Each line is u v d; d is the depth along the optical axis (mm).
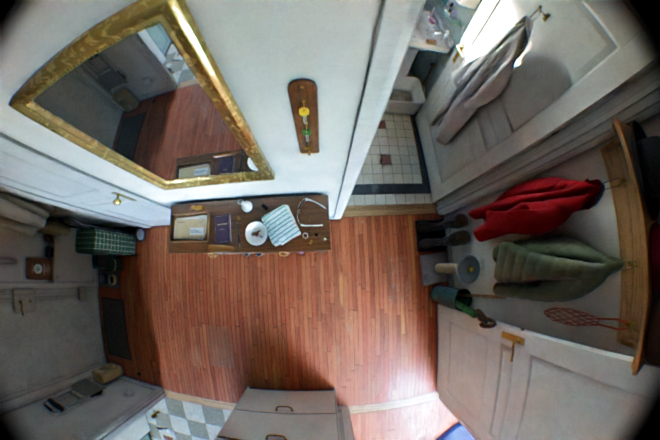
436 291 1871
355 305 1957
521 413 723
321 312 1948
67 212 1217
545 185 796
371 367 1862
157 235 2050
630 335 310
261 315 1941
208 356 1868
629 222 384
